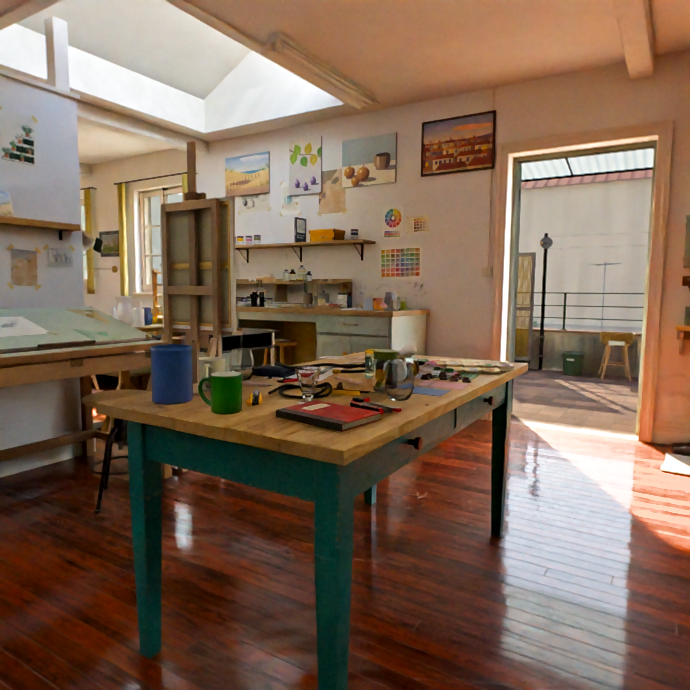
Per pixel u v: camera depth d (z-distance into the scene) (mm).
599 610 1782
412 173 4588
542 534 2336
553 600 1838
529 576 1991
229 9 3041
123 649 1571
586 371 6994
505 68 3816
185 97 5168
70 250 3268
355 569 2031
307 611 1764
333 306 4497
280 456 1208
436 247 4527
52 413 3235
